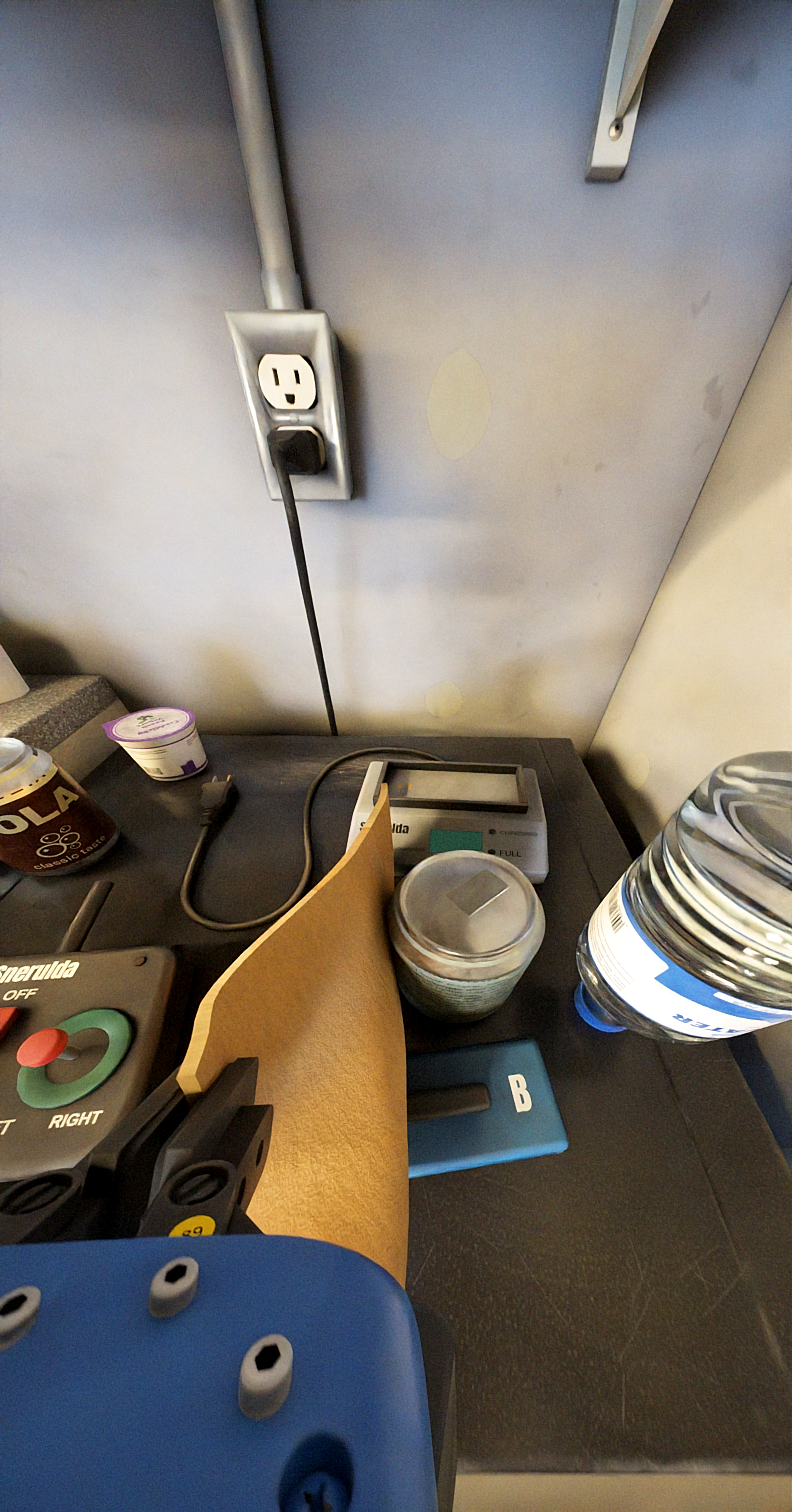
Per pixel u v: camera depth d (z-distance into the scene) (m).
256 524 0.356
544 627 0.428
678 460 0.321
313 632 0.348
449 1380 0.051
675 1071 0.209
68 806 0.276
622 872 0.311
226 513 0.350
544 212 0.235
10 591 0.402
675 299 0.259
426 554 0.374
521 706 0.508
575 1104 0.198
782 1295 0.152
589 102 0.210
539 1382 0.137
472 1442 0.129
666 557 0.375
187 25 0.195
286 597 0.405
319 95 0.209
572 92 0.208
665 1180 0.177
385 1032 0.148
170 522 0.356
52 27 0.196
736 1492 0.130
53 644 0.446
